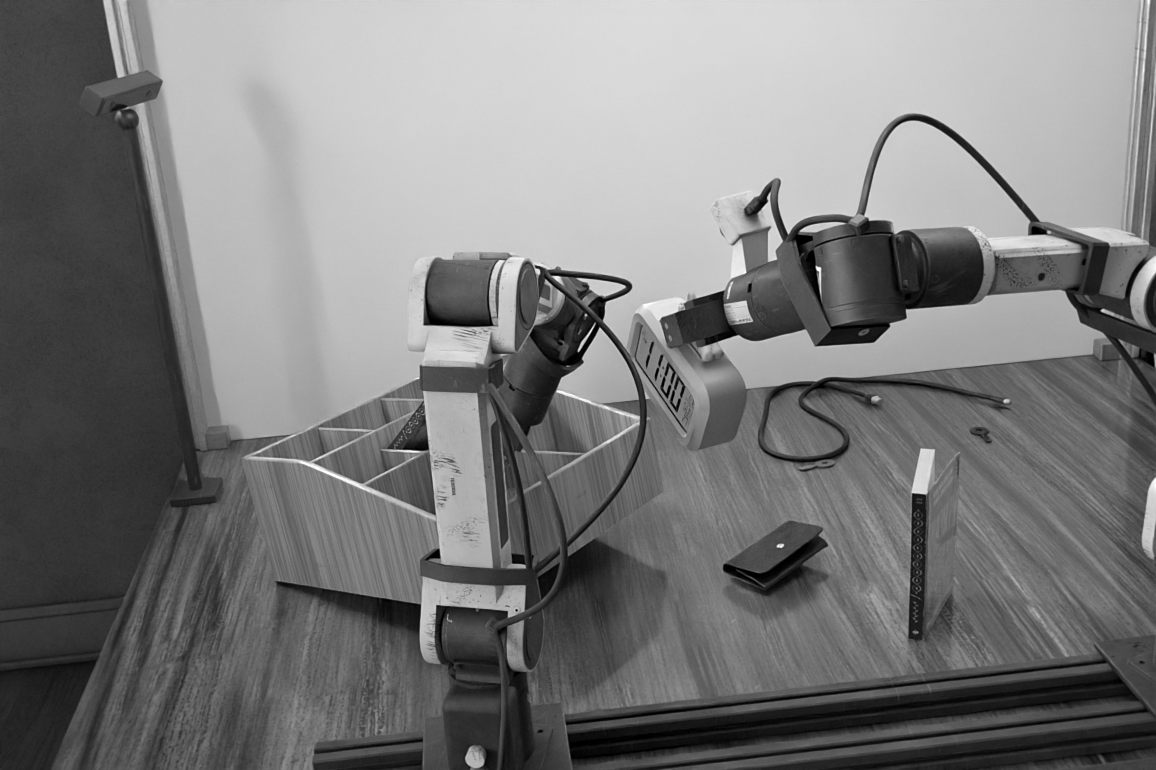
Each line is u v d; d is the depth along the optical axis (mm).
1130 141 1946
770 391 2002
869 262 937
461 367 1043
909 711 1239
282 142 1844
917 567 1337
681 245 1948
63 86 2612
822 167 1927
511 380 1354
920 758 1168
